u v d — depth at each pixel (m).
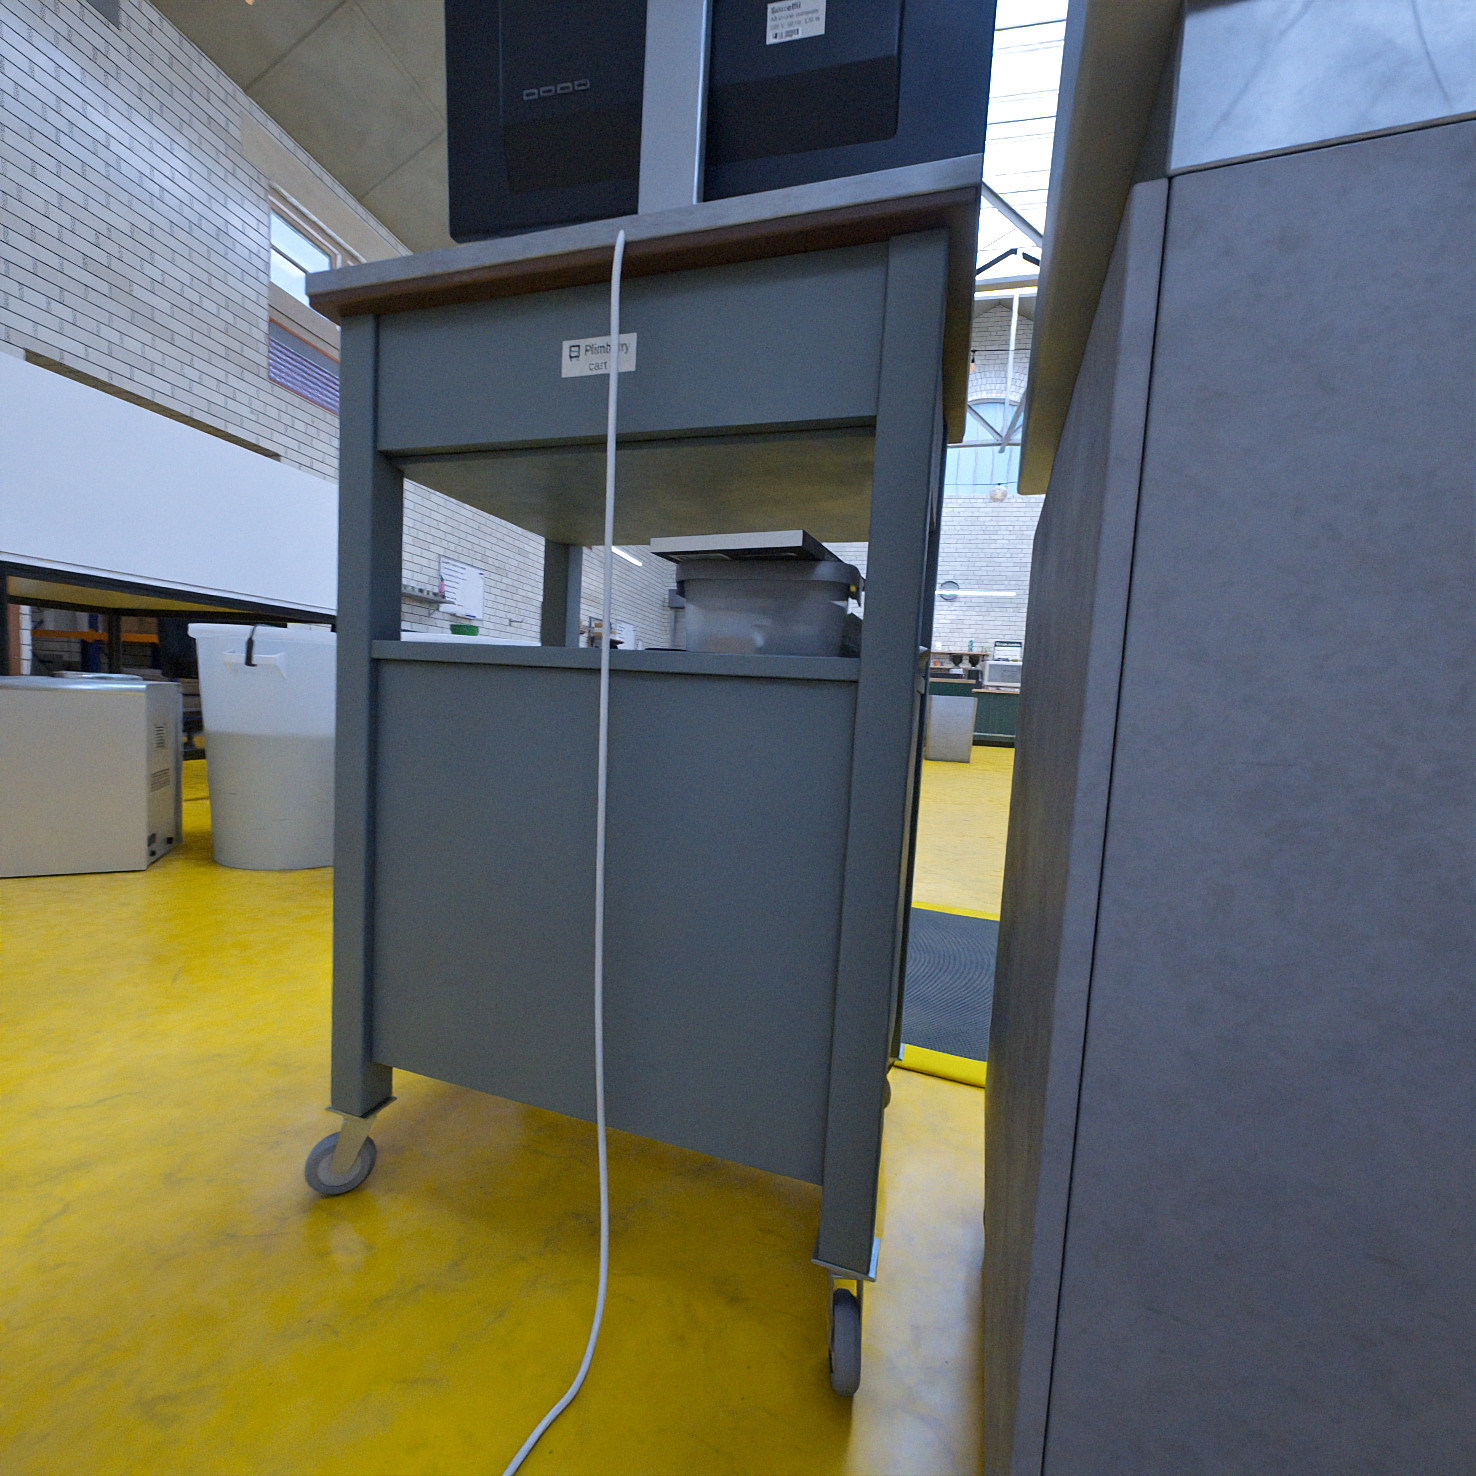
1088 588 0.254
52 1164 0.703
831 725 0.513
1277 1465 0.234
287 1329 0.542
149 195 4.224
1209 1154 0.237
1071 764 0.260
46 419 2.029
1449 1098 0.213
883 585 0.484
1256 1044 0.230
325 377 5.880
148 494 2.315
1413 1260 0.218
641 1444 0.474
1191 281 0.226
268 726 1.731
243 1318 0.549
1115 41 0.241
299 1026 1.006
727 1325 0.567
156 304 4.308
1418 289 0.206
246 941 1.309
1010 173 10.395
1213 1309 0.239
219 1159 0.725
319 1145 0.675
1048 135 9.630
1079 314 0.405
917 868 2.228
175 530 2.409
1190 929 0.236
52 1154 0.718
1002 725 10.463
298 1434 0.467
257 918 1.434
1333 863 0.220
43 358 3.808
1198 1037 0.236
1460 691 0.207
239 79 4.681
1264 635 0.224
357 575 0.629
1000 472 12.852
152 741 1.767
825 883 0.521
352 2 4.560
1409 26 0.204
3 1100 0.800
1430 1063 0.214
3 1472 0.436
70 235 3.846
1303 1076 0.226
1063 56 0.421
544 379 0.565
